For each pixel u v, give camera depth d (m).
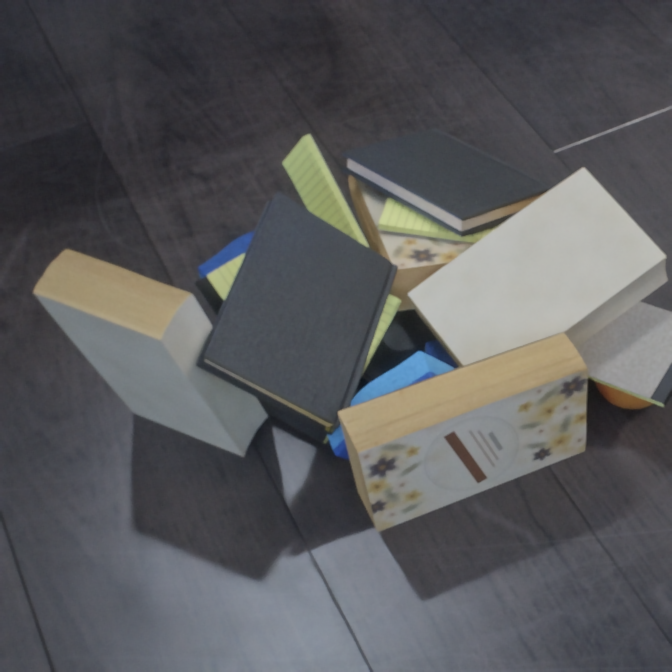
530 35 1.316
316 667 0.841
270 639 0.855
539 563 0.894
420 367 0.876
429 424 0.841
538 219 0.958
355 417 0.843
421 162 1.059
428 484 0.894
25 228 1.124
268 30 1.323
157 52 1.298
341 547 0.903
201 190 1.157
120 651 0.850
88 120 1.226
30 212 1.138
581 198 0.959
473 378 0.864
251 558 0.897
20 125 1.220
